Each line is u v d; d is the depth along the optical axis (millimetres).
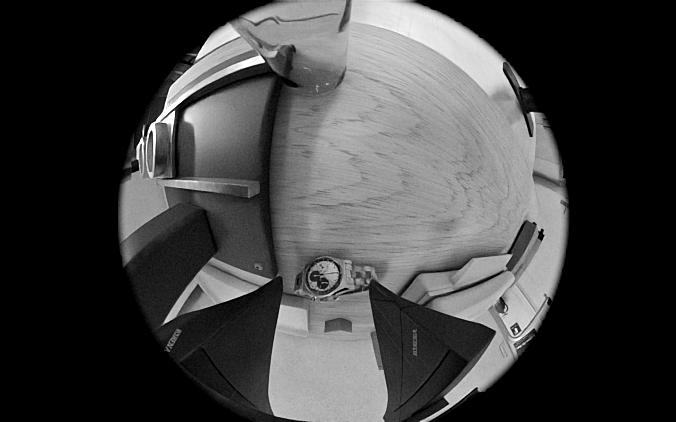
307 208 93
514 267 116
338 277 93
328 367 194
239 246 92
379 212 95
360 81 54
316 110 63
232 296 166
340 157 78
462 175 81
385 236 105
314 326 208
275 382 111
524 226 106
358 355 238
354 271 102
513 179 75
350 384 147
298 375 153
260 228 84
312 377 156
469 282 106
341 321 174
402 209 94
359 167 81
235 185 57
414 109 61
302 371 168
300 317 178
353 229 101
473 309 67
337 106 63
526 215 106
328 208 93
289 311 168
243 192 59
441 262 127
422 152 75
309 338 271
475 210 96
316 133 70
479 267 92
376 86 55
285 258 115
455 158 75
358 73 51
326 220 97
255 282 137
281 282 74
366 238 105
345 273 95
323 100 60
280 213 94
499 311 484
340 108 63
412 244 110
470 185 84
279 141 71
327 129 69
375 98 60
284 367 164
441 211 96
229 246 92
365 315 179
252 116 50
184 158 51
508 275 101
